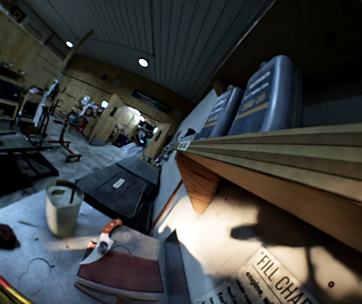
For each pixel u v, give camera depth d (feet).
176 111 14.659
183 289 0.527
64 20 3.752
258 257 0.334
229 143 0.185
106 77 13.349
